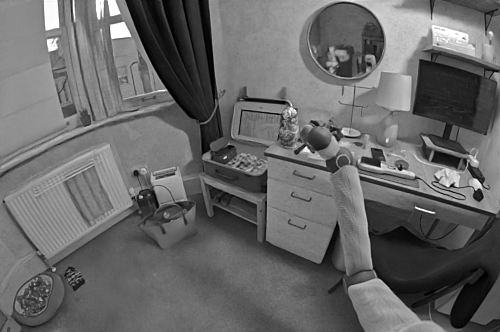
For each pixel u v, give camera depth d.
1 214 0.739
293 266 1.108
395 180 0.600
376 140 0.933
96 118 1.272
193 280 1.083
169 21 1.058
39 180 0.907
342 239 0.518
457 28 0.426
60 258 1.135
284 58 1.189
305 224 0.968
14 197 0.760
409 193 0.555
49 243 0.981
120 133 1.447
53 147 1.042
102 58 1.146
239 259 1.209
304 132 0.663
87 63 1.099
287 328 0.760
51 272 0.923
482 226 0.338
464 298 0.200
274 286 1.003
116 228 1.511
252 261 1.185
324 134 0.521
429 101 0.636
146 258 1.238
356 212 0.480
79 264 1.130
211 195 1.867
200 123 1.457
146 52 1.031
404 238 0.623
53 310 0.694
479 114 0.444
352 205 0.484
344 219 0.500
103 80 1.221
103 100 1.293
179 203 1.456
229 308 0.905
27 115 0.860
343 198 0.500
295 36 1.072
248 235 1.391
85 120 1.147
